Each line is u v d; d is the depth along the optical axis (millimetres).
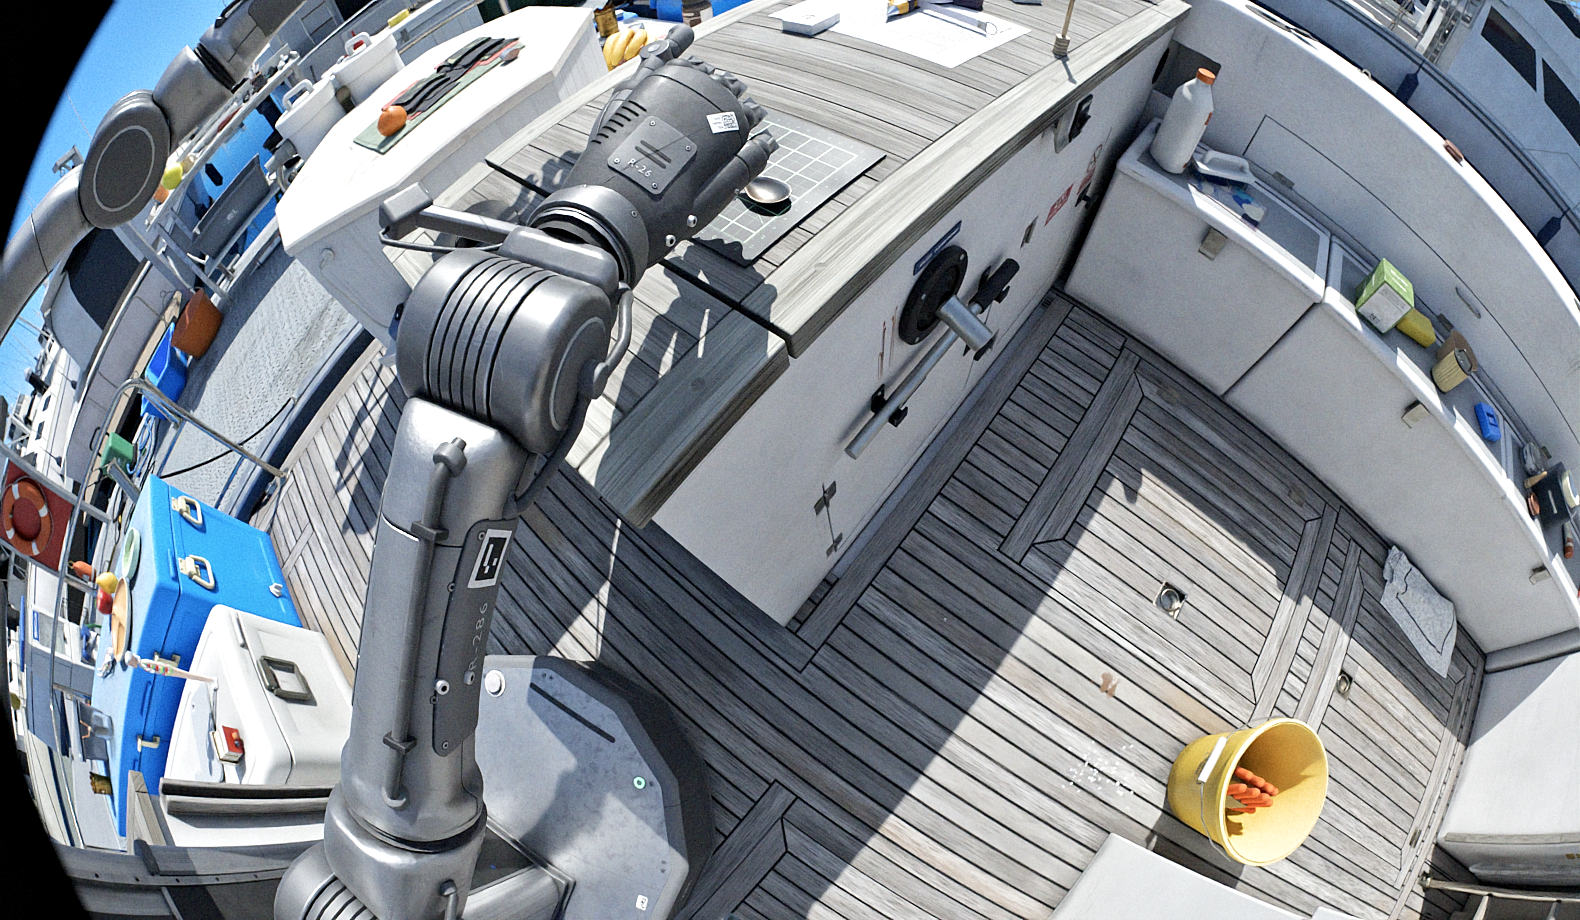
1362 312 832
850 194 413
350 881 121
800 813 945
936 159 433
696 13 1022
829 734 1006
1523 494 698
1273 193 972
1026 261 960
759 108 309
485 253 176
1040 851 914
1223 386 1268
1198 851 891
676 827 711
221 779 454
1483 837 601
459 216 193
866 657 1064
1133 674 1048
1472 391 798
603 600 1090
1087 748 993
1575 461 612
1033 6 611
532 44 674
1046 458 1227
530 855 659
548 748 741
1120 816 935
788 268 381
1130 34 597
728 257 382
